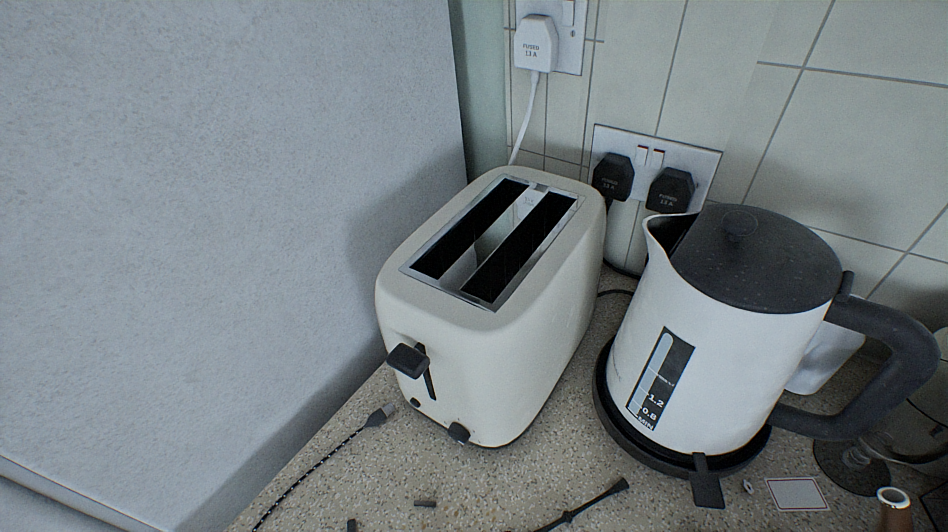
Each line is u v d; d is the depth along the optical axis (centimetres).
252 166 35.9
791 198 44.5
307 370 50.3
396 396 50.5
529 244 46.5
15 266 25.9
